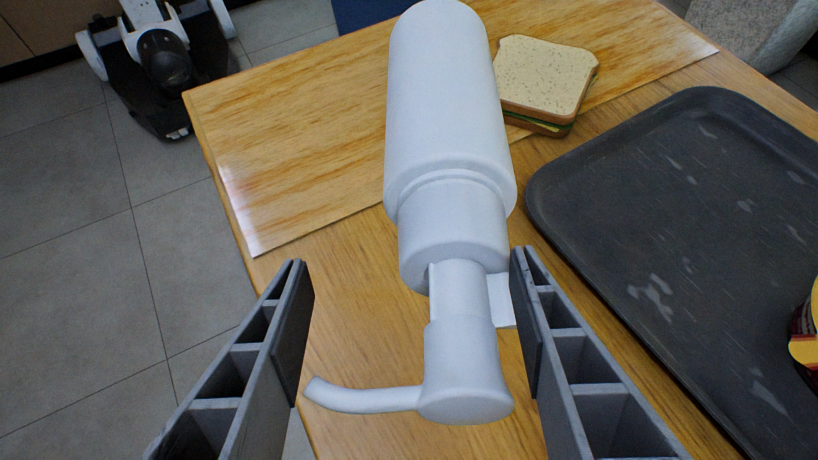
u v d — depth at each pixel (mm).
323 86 570
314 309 419
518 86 507
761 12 1585
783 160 476
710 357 377
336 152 513
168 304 1474
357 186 486
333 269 439
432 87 147
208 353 1383
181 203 1682
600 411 80
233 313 1446
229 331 1416
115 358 1389
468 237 116
